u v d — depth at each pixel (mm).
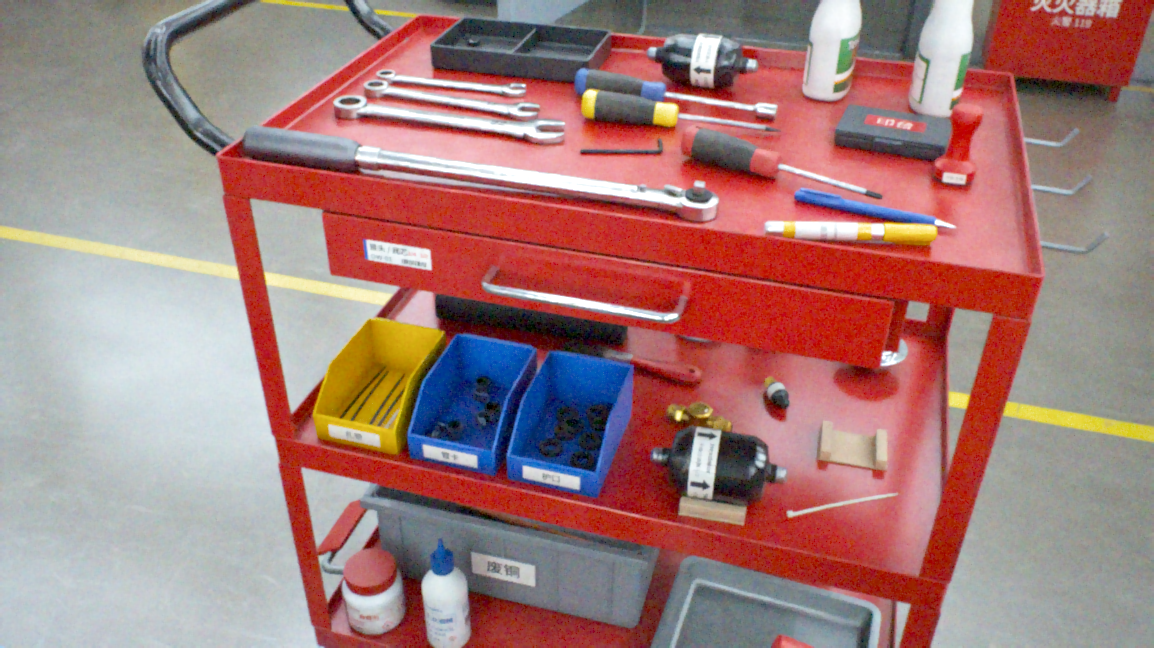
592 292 930
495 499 1114
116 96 3447
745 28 4095
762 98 1158
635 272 905
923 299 834
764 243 849
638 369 1313
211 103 3398
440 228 948
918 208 932
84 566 1688
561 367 1223
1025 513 1802
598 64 1224
